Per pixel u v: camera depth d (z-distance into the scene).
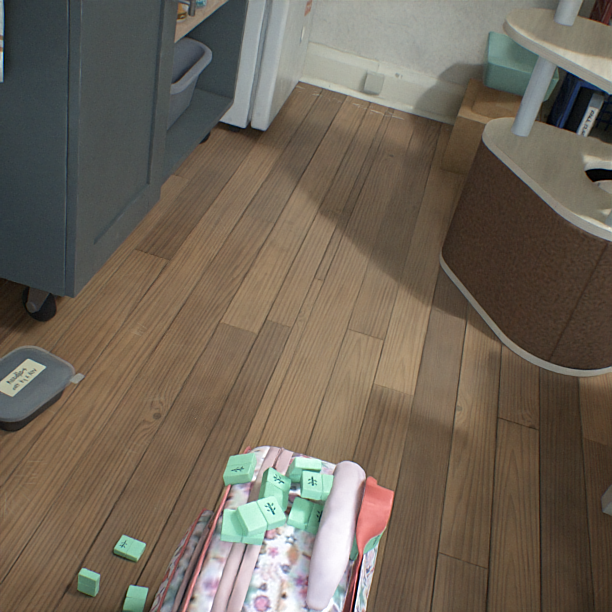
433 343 1.725
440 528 1.335
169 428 1.382
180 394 1.452
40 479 1.249
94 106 1.259
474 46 2.591
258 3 2.097
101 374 1.453
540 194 1.631
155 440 1.355
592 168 1.796
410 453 1.451
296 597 0.709
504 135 1.802
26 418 1.303
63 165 1.269
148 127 1.553
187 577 0.821
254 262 1.832
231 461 0.807
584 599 1.278
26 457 1.276
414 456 1.447
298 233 1.969
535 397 1.650
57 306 1.575
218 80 2.162
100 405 1.393
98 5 1.172
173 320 1.613
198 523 0.883
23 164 1.285
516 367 1.717
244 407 1.458
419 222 2.135
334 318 1.725
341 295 1.798
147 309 1.623
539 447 1.536
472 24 2.557
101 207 1.435
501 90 2.274
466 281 1.883
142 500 1.254
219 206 1.995
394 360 1.653
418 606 1.205
